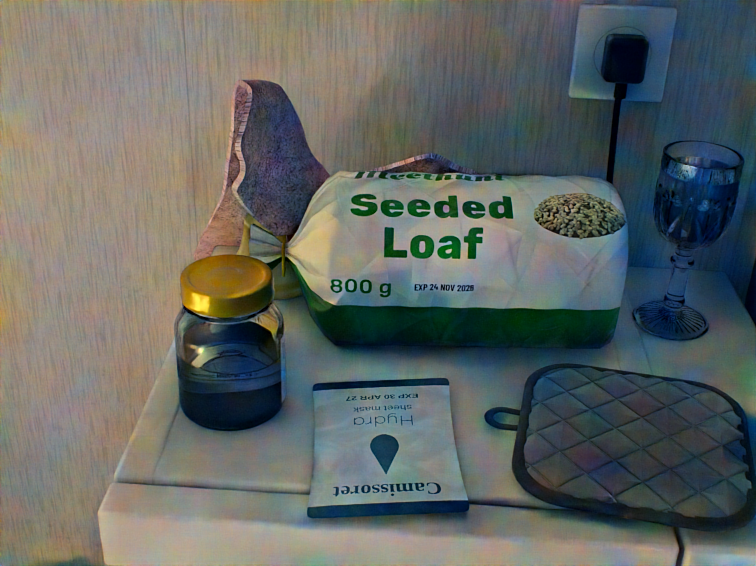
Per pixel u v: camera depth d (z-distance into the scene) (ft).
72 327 3.382
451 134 2.969
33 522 3.837
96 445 3.629
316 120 2.971
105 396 3.517
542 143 2.966
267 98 2.326
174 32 2.863
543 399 2.125
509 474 1.956
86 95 2.972
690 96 2.870
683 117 2.902
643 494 1.858
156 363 3.435
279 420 2.091
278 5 2.809
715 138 2.927
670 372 2.298
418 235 2.187
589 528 1.834
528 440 2.005
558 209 2.224
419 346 2.366
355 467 1.929
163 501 1.865
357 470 1.921
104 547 1.874
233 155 2.480
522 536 1.811
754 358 2.362
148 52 2.897
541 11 2.776
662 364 2.327
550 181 2.322
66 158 3.076
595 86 2.840
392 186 2.274
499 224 2.199
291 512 1.850
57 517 3.816
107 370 3.462
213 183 3.090
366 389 2.171
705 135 2.925
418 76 2.887
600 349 2.378
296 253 2.323
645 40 2.699
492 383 2.237
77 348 3.423
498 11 2.783
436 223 2.198
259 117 2.292
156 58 2.904
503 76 2.873
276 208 2.399
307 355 2.317
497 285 2.221
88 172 3.095
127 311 3.338
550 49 2.827
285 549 1.848
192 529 1.837
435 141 2.982
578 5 2.762
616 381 2.191
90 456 3.657
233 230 2.722
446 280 2.215
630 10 2.730
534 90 2.888
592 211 2.221
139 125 3.010
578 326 2.284
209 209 3.135
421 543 1.822
